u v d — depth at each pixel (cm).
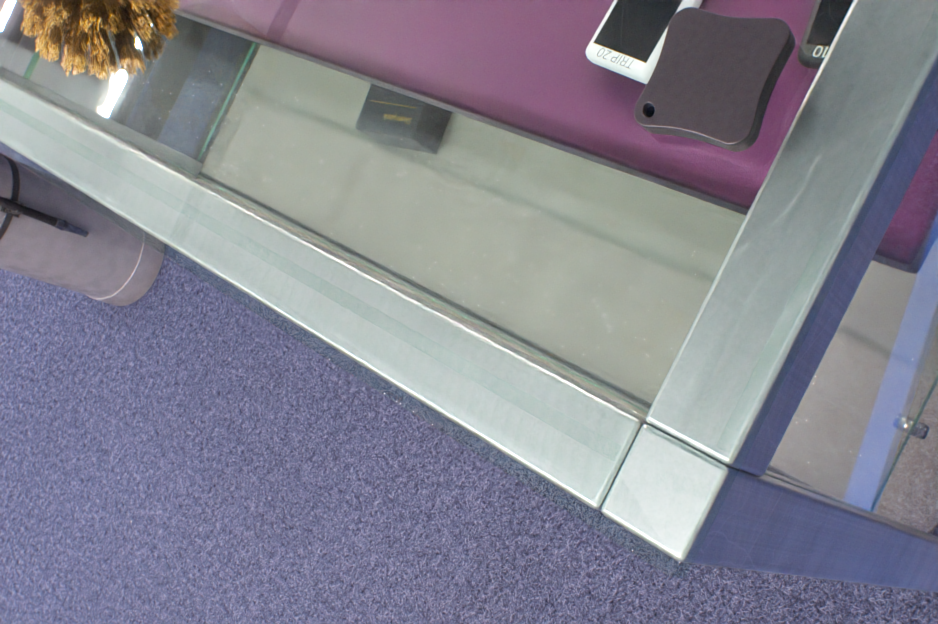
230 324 184.3
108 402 198.4
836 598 115.4
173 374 189.6
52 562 195.6
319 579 157.9
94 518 191.9
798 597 117.7
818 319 27.9
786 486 32.4
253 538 167.9
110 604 183.3
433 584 146.0
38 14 42.0
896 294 75.1
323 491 162.0
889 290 75.5
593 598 131.8
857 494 73.1
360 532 155.8
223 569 169.9
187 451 182.2
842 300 28.8
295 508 164.4
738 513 29.1
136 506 186.1
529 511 140.3
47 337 215.5
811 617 116.4
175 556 177.1
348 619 152.9
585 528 134.9
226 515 172.7
